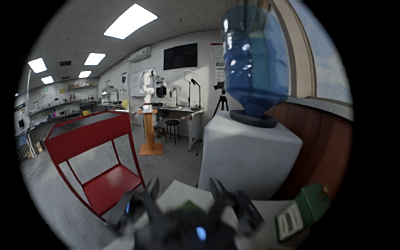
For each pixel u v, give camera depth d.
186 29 1.556
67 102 1.595
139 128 2.924
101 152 1.507
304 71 0.216
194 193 0.201
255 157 0.221
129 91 3.078
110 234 0.300
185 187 0.220
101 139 0.460
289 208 0.057
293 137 0.164
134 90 2.915
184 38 1.795
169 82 2.296
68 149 0.258
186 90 2.161
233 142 0.243
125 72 2.974
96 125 0.424
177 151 1.817
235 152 0.247
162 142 2.137
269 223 0.075
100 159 1.307
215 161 0.282
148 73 1.455
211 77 1.840
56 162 0.172
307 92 0.243
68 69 1.660
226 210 0.146
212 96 1.943
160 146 1.945
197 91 2.057
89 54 1.602
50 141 0.154
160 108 1.837
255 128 0.239
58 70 1.183
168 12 0.957
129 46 2.067
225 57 0.273
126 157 1.508
